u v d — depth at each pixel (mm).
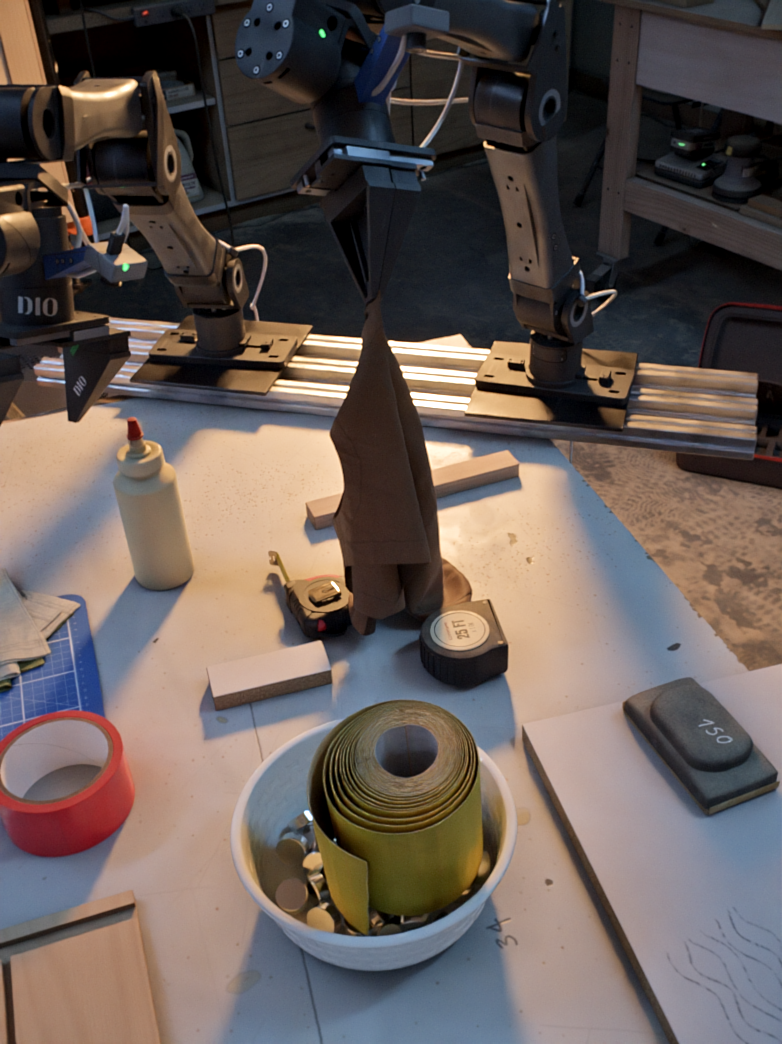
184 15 3207
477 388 1388
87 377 1031
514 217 1202
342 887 753
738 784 868
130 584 1163
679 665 1032
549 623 1086
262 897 765
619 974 787
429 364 1490
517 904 836
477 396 1372
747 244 2814
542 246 1214
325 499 1239
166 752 973
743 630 2135
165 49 3793
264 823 859
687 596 2221
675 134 2976
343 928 822
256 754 967
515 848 877
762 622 2150
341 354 1511
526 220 1194
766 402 2547
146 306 3413
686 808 877
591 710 966
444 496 1266
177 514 1114
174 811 921
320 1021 768
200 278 1344
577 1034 753
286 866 868
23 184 894
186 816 916
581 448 2671
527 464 1312
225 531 1231
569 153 4373
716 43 2667
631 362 1424
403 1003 776
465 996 779
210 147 3768
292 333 1531
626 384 1360
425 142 1059
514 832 800
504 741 967
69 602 1134
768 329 2669
